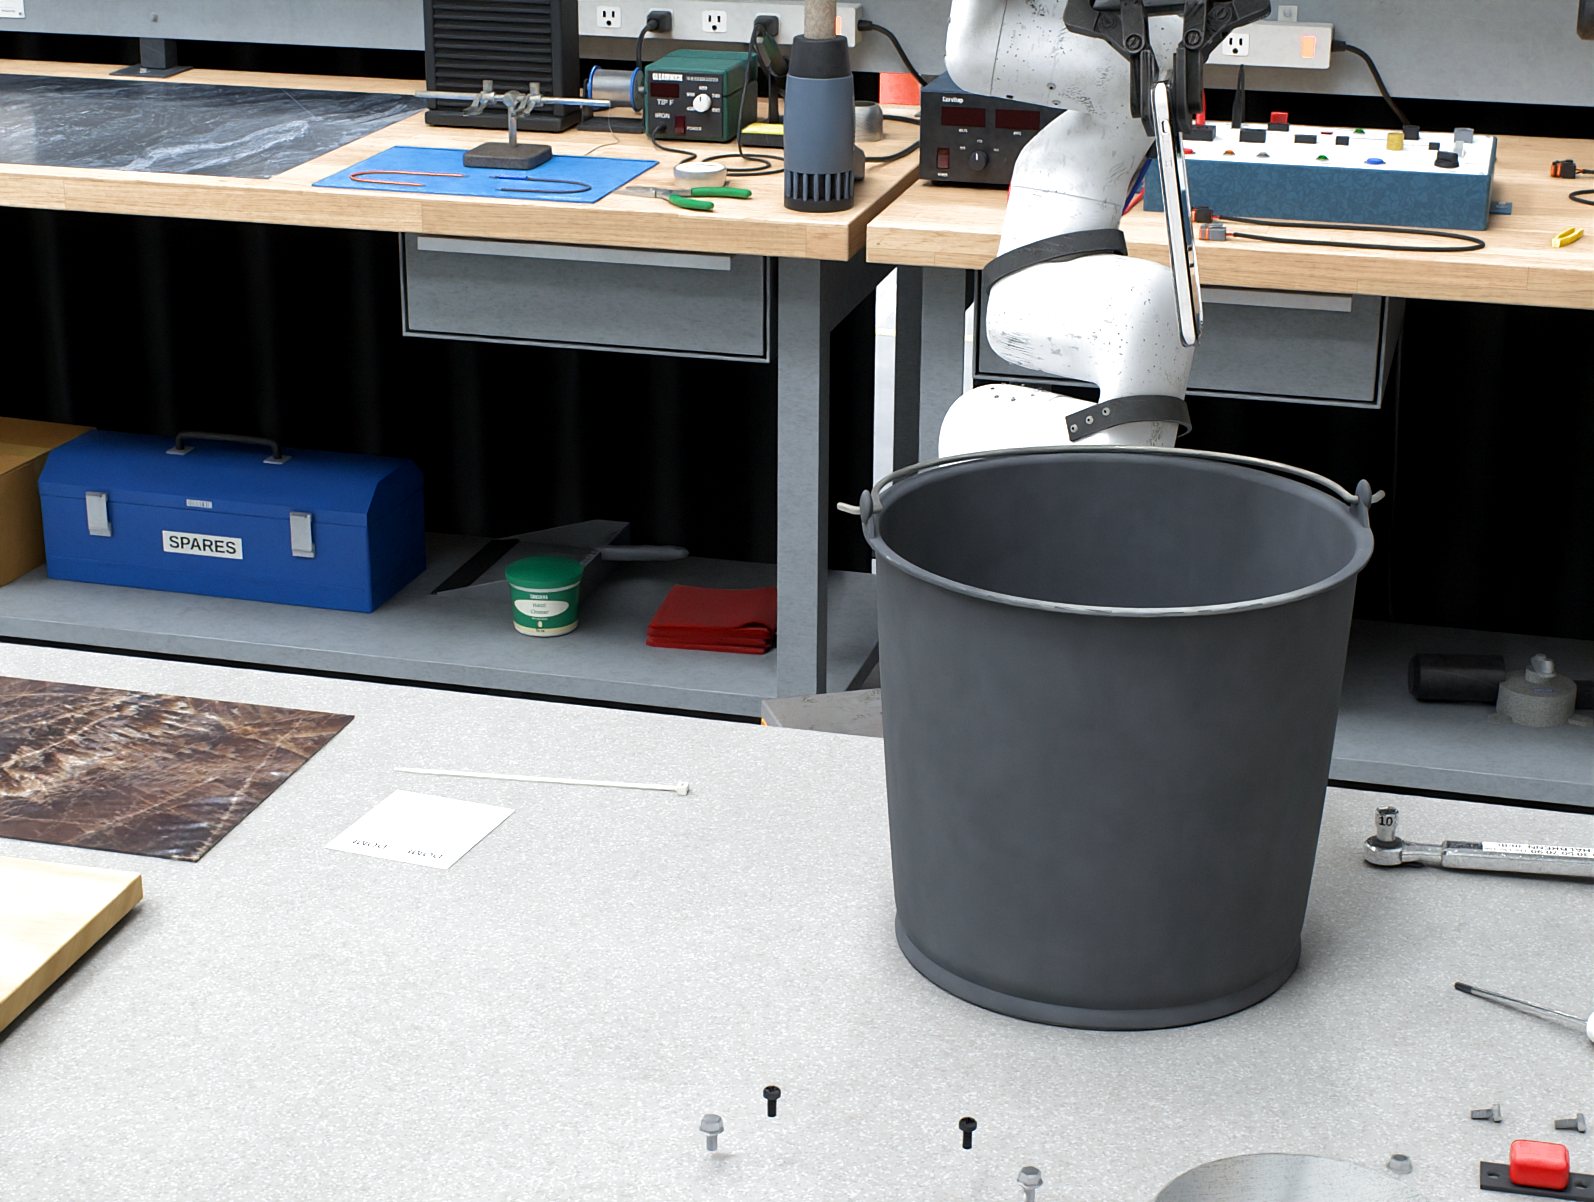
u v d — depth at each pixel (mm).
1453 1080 1535
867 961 1666
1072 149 1996
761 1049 1565
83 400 4408
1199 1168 1381
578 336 3272
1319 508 1660
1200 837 1540
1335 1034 1584
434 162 3367
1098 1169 1447
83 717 2017
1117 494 1747
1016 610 1498
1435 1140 1475
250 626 3729
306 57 4157
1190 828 1535
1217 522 1728
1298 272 2951
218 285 4327
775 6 3695
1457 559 3925
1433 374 3882
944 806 1578
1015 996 1597
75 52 4235
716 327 3222
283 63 4140
